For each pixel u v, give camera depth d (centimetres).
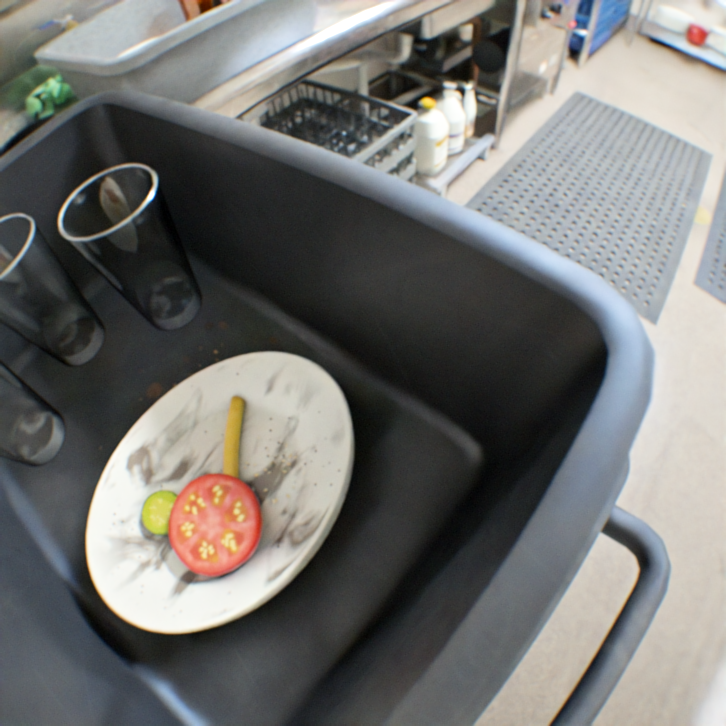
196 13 86.4
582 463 15.9
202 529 29.2
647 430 123.5
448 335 28.0
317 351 39.6
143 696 25.0
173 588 27.9
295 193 28.0
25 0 73.5
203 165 32.6
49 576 29.5
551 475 16.6
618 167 181.7
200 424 34.4
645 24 238.9
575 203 170.8
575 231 163.2
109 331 43.0
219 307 43.0
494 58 171.8
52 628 24.5
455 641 13.6
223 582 28.0
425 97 219.4
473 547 20.2
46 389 40.4
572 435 17.4
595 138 193.5
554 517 15.1
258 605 27.7
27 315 40.8
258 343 40.5
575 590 104.8
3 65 79.0
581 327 20.1
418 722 12.2
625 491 115.7
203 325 42.1
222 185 32.9
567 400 21.4
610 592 103.0
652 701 86.7
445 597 18.2
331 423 32.2
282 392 34.4
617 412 16.7
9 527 30.6
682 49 257.6
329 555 31.3
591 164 183.3
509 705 92.7
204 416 34.5
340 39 75.3
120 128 36.9
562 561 14.3
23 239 36.9
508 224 166.8
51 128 33.9
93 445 37.0
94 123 36.5
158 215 45.3
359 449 35.0
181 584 28.3
